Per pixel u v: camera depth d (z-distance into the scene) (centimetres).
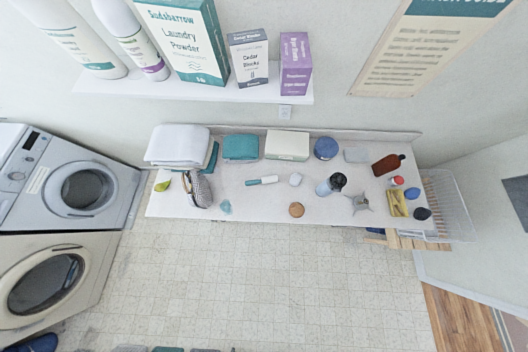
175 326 143.6
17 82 74.3
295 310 147.7
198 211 88.4
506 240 100.2
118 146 136.0
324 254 163.3
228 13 46.4
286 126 97.9
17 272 96.2
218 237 168.5
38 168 105.7
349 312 147.3
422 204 90.0
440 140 105.0
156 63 50.1
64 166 117.5
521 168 95.5
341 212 88.4
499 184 104.4
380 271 158.3
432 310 147.5
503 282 100.7
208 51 43.1
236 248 165.0
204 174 95.7
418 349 138.7
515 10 43.0
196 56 45.3
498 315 146.5
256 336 141.4
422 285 154.3
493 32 47.9
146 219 174.4
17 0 35.7
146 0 35.1
